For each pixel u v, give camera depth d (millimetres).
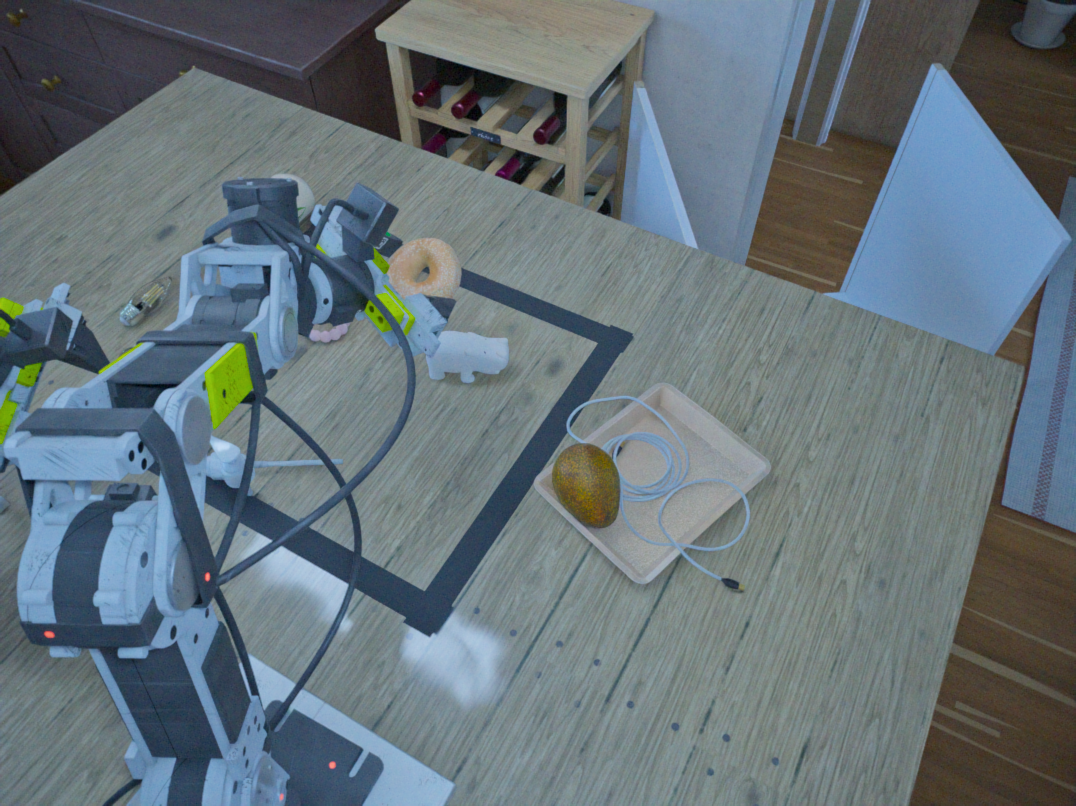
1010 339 2240
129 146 1352
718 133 1727
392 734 783
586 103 1473
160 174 1307
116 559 434
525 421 1009
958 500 940
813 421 1009
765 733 783
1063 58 3111
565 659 827
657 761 768
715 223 1900
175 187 1287
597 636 842
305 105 1590
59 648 452
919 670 820
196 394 487
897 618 854
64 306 788
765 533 914
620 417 990
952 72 3052
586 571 886
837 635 842
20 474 445
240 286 635
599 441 976
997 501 1928
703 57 1620
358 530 678
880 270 1846
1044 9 3032
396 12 1577
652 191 1461
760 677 816
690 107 1714
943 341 1089
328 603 864
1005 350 2215
